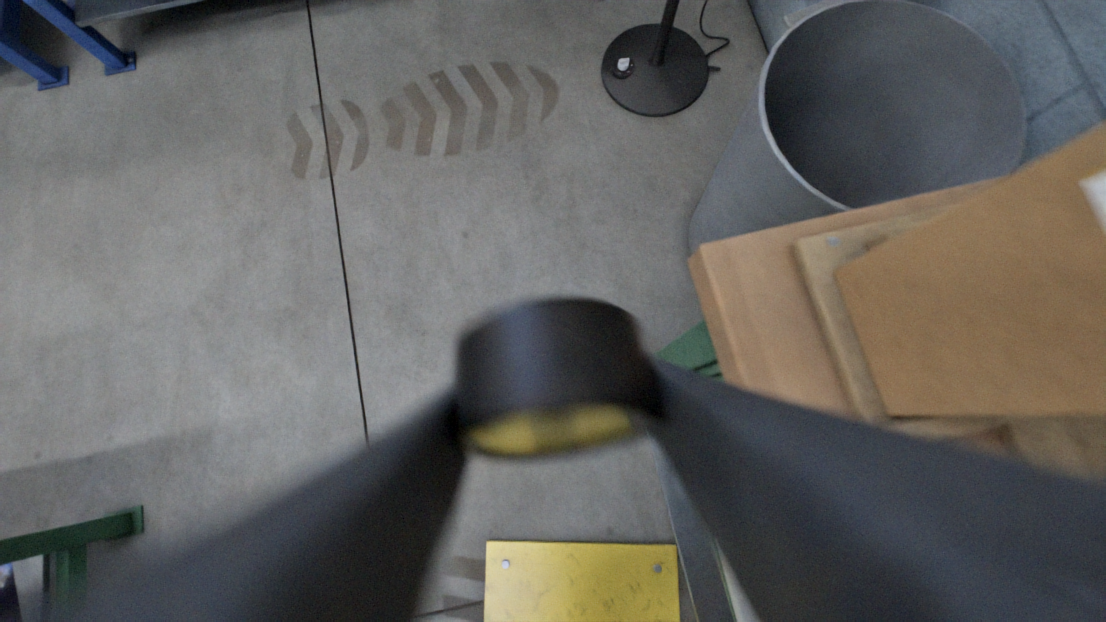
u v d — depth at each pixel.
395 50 1.454
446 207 1.334
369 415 1.218
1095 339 0.186
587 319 0.079
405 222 1.329
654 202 1.312
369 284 1.294
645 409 0.077
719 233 1.044
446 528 0.075
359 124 1.403
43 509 1.200
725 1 1.443
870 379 0.320
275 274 1.312
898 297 0.281
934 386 0.269
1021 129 0.713
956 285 0.241
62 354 1.287
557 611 1.090
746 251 0.356
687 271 1.265
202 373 1.260
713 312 0.362
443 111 1.401
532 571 1.111
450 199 1.339
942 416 0.290
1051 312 0.199
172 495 1.195
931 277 0.255
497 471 1.175
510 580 1.108
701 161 1.332
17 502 1.207
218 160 1.397
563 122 1.377
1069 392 0.199
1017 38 0.752
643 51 1.377
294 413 1.227
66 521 1.192
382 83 1.431
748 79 1.382
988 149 0.764
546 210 1.320
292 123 1.414
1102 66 0.657
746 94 1.372
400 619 0.053
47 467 1.223
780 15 1.309
